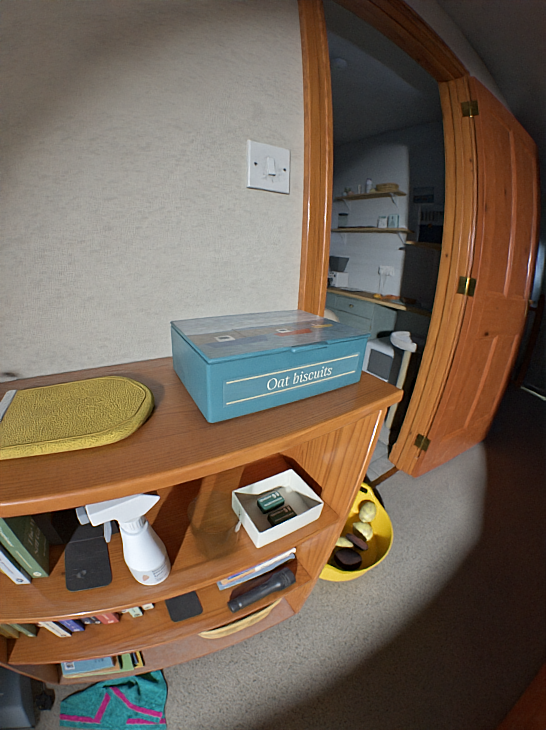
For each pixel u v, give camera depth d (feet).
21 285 1.048
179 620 1.380
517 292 3.281
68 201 1.023
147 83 0.945
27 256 1.020
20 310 1.079
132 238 1.216
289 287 1.706
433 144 5.130
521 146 2.311
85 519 0.783
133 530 0.899
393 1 1.079
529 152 2.373
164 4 0.738
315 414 0.918
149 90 0.965
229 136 1.221
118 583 0.983
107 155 1.021
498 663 0.887
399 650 1.523
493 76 2.171
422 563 2.496
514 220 2.680
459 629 1.489
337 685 1.321
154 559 0.958
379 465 4.398
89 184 1.038
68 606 0.808
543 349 8.471
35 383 1.066
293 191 1.491
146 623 1.328
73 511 1.344
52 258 1.078
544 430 4.467
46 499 0.524
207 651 1.633
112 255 1.202
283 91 1.224
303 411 0.938
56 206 1.006
